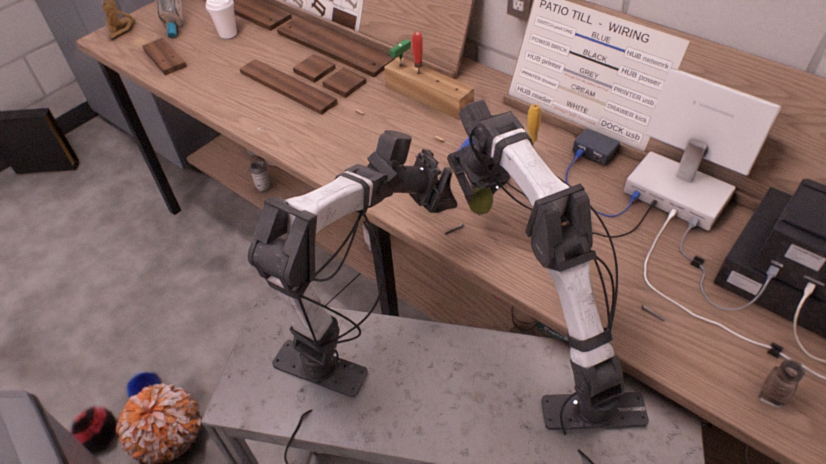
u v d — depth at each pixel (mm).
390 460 1240
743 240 1352
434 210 1336
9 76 2912
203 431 2135
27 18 2860
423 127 1793
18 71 2934
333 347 1271
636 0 1564
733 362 1262
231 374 1351
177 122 2774
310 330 1154
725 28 1466
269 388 1325
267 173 2561
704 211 1466
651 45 1558
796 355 1265
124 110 2392
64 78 3117
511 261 1458
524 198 1590
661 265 1431
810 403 1197
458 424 1254
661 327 1323
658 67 1564
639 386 1290
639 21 1558
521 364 1336
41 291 2568
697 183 1528
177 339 2385
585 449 1208
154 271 2611
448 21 1882
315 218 1024
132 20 2235
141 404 1959
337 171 1687
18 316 2489
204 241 2710
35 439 1415
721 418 1188
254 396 1314
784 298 1288
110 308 2495
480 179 1367
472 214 1562
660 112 1502
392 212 1578
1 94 2921
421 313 2414
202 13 2278
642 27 1557
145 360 2330
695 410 1222
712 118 1432
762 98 1448
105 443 2077
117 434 2141
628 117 1647
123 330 2423
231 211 2822
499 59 1969
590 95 1690
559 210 1120
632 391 1283
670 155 1613
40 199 2930
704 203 1483
